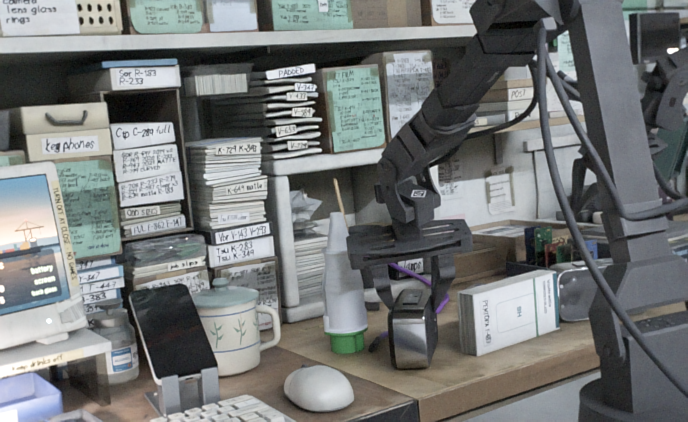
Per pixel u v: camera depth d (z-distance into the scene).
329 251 1.149
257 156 1.296
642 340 0.615
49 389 1.039
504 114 1.640
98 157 1.159
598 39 0.702
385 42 1.460
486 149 1.886
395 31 1.403
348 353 1.159
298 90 1.319
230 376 1.101
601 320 0.678
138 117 1.384
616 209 0.676
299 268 1.402
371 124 1.395
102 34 1.153
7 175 1.022
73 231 1.145
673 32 1.967
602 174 0.672
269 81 1.308
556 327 1.188
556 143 1.982
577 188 1.168
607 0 0.710
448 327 1.246
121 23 1.166
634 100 0.708
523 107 1.646
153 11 1.196
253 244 1.297
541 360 1.067
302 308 1.345
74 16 1.130
